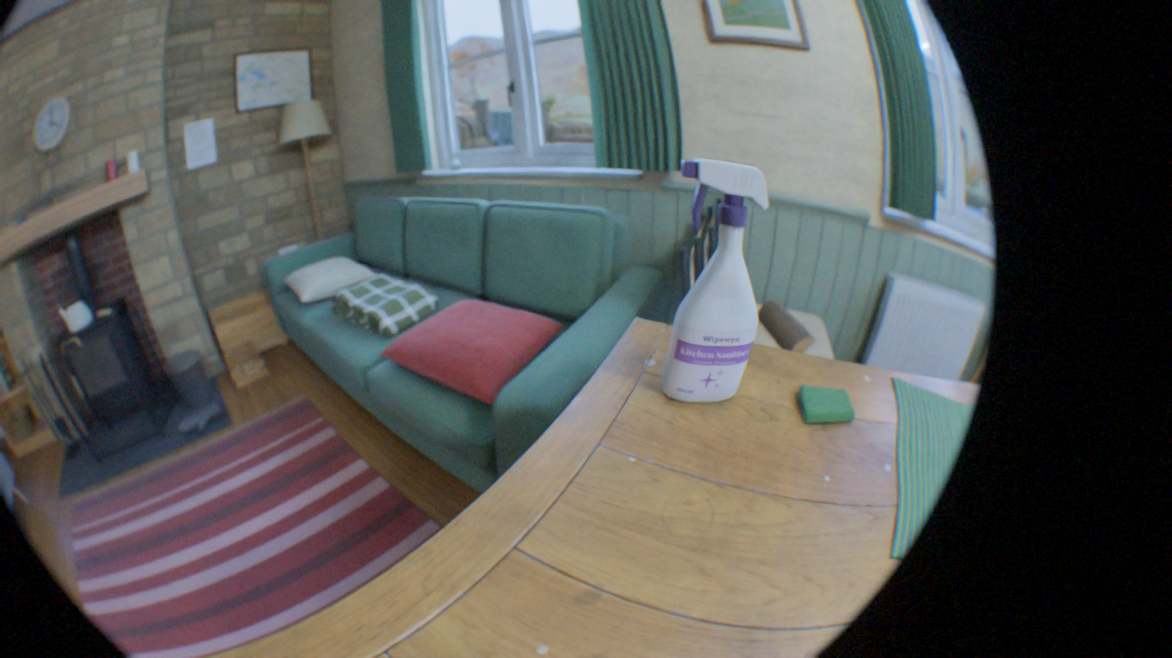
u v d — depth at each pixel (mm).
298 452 1148
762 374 324
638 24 844
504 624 137
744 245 916
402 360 951
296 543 731
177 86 1425
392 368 1020
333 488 988
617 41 913
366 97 2075
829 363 281
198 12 1330
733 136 842
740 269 268
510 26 1380
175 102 1448
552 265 1152
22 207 498
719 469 225
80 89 682
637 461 269
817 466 161
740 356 283
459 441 750
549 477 274
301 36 2004
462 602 159
